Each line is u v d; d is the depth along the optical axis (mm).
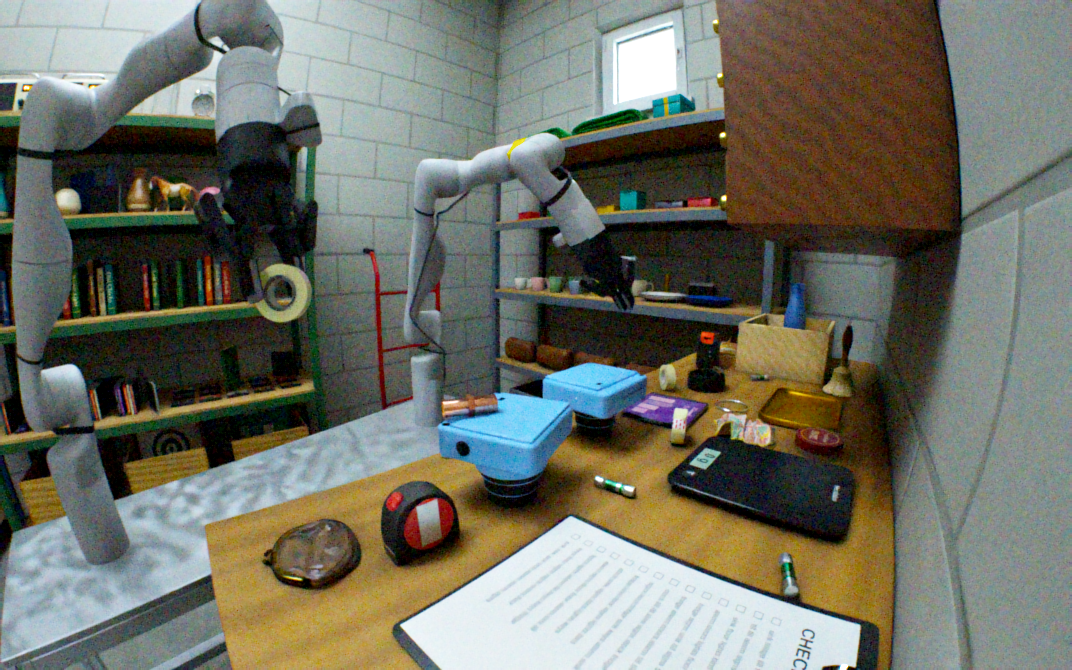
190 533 495
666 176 1899
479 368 2886
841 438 506
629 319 2143
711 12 1582
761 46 347
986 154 174
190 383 1484
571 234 699
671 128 1540
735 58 369
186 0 1129
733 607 258
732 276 1733
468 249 2696
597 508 421
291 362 1759
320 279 1967
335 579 277
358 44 1874
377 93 2031
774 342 933
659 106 1482
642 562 323
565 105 2278
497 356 2299
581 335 2384
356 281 2128
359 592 271
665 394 822
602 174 2160
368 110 2014
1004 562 95
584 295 1897
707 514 398
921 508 256
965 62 183
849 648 192
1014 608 74
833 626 217
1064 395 83
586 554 337
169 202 1199
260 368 1758
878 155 290
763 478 433
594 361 1855
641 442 592
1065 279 88
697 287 1701
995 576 98
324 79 1782
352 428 1038
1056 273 95
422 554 327
